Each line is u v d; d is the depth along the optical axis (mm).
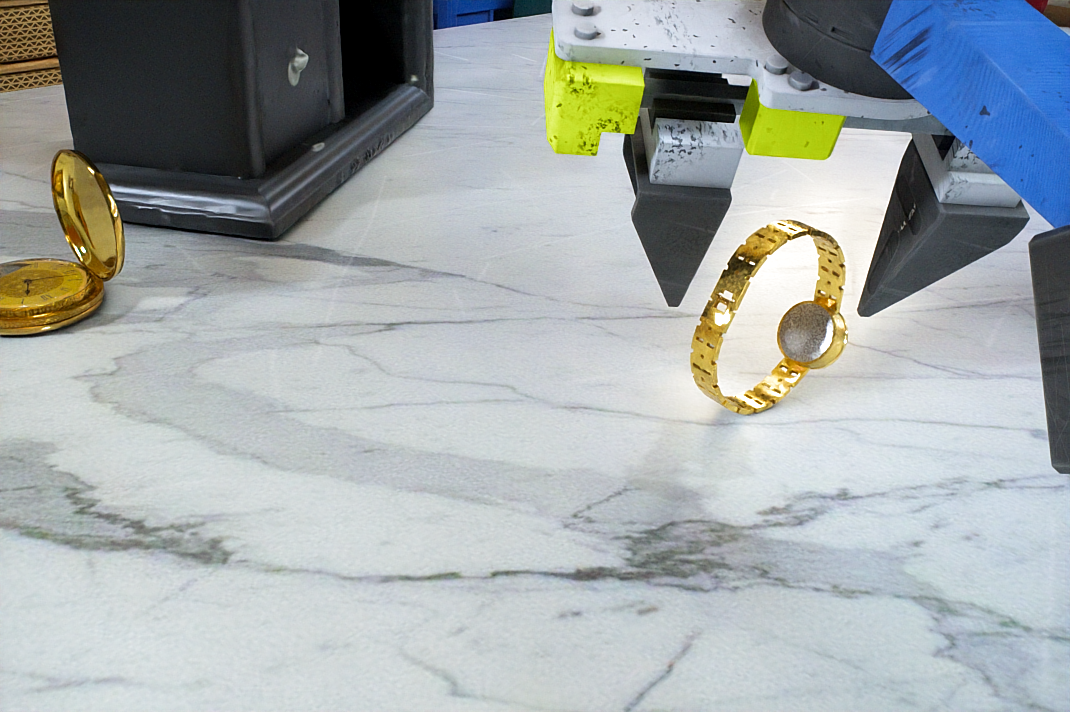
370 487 302
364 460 313
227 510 288
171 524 282
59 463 303
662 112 284
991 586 278
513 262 450
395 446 321
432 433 328
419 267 440
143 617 250
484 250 460
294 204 466
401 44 619
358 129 547
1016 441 344
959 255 311
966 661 253
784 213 523
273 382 350
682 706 235
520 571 273
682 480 313
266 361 363
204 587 261
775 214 521
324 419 332
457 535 284
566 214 505
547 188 536
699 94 288
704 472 318
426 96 638
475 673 241
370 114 570
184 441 317
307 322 390
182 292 407
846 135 655
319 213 488
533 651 248
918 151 309
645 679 242
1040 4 3961
